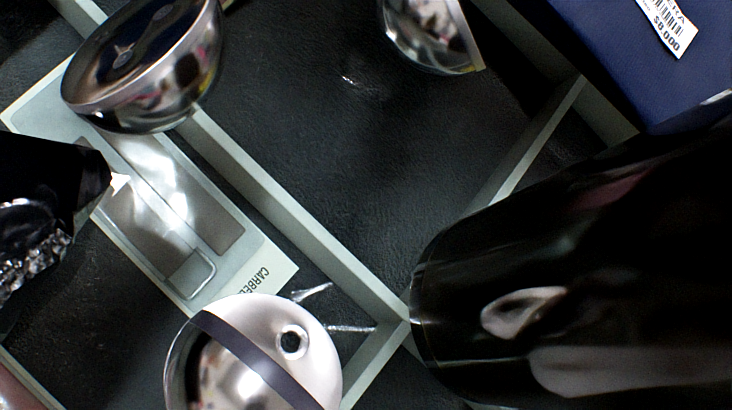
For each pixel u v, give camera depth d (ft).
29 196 0.400
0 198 0.390
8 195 0.394
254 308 0.491
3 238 0.379
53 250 0.396
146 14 0.465
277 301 0.499
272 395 0.409
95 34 0.489
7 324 0.389
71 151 0.429
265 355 0.418
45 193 0.406
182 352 0.433
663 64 0.669
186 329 0.451
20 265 0.376
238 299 0.488
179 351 0.436
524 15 0.663
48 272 0.399
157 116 0.432
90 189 0.431
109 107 0.412
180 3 0.448
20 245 0.382
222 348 0.419
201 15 0.420
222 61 0.457
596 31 0.621
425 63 0.565
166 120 0.443
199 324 0.443
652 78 0.648
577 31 0.618
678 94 0.657
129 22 0.470
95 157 0.445
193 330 0.441
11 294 0.372
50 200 0.405
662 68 0.663
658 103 0.639
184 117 0.458
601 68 0.629
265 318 0.492
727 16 0.752
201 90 0.445
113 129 0.439
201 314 0.456
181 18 0.430
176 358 0.435
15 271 0.372
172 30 0.423
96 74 0.435
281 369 0.417
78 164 0.426
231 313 0.483
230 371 0.410
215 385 0.408
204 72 0.435
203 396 0.409
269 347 0.487
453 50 0.539
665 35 0.681
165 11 0.453
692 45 0.701
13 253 0.377
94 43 0.480
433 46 0.540
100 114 0.419
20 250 0.380
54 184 0.412
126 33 0.458
